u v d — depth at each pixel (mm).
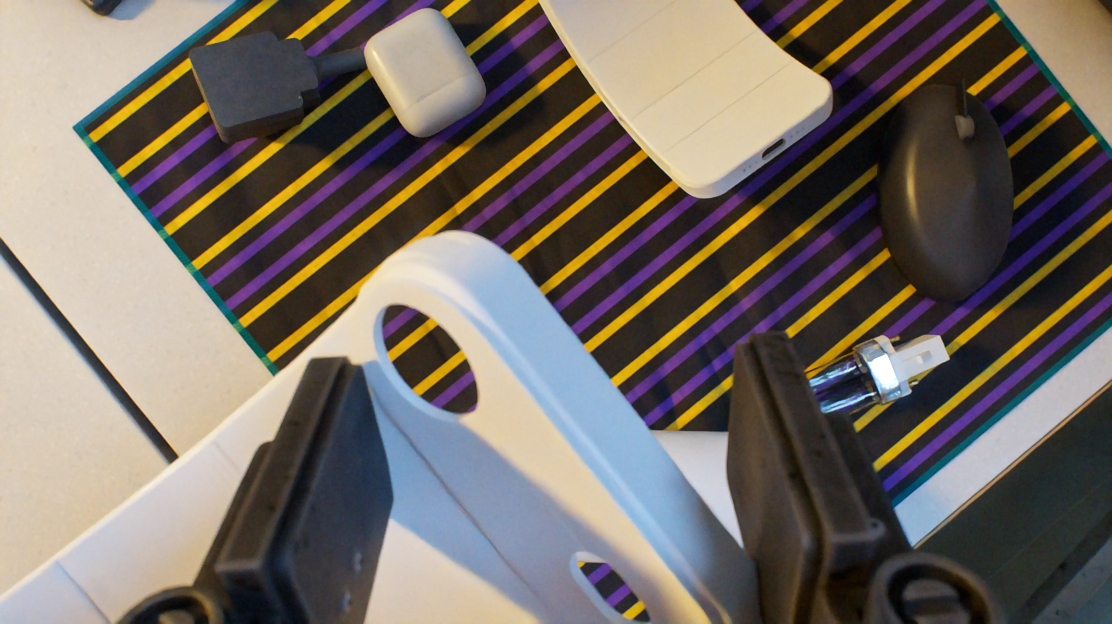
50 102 357
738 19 355
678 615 103
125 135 357
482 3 364
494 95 364
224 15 360
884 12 371
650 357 364
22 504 354
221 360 358
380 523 118
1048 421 372
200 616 80
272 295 358
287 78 329
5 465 354
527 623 127
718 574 102
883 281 369
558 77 365
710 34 355
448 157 362
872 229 369
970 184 334
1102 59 375
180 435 357
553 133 364
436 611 133
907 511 369
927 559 78
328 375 107
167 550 135
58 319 361
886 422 368
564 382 99
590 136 365
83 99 358
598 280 364
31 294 356
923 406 369
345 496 102
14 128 356
